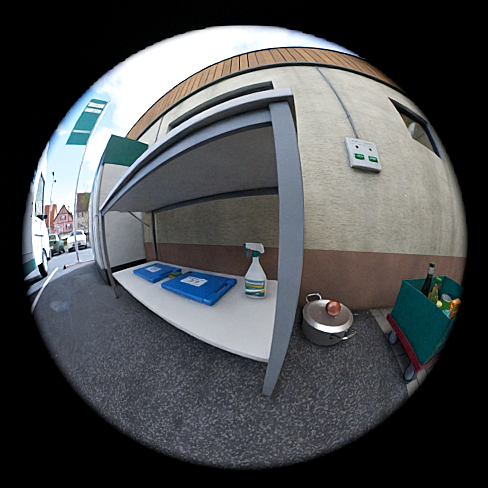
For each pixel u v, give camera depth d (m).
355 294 0.673
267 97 0.121
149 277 0.745
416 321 0.144
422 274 0.365
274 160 0.381
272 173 0.504
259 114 0.153
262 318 0.454
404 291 0.285
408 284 0.265
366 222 0.587
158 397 0.195
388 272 0.546
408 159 0.280
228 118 0.174
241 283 0.776
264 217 0.840
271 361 0.223
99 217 0.849
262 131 0.227
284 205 0.166
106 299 0.734
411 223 0.406
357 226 0.618
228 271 1.017
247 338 0.356
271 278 0.893
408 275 0.453
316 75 0.334
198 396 0.256
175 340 0.546
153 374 0.298
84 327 0.315
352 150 0.488
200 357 0.463
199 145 0.218
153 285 0.695
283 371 0.383
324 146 0.591
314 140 0.605
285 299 0.188
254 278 0.585
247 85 0.615
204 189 0.718
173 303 0.533
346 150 0.535
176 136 0.210
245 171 0.486
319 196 0.684
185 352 0.478
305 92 0.479
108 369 0.188
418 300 0.173
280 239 0.176
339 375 0.278
